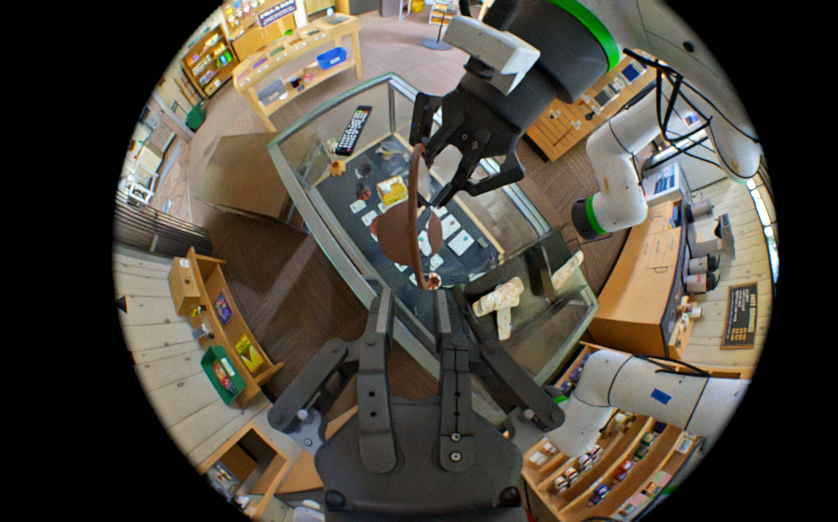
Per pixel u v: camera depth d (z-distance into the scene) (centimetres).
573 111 113.8
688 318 74.8
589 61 7.2
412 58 177.7
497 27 5.2
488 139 16.1
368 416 5.6
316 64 130.0
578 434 27.4
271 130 131.1
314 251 132.0
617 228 47.2
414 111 17.1
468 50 5.9
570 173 185.7
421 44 185.8
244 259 117.7
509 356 9.2
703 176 112.5
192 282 63.6
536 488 55.3
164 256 46.2
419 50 182.9
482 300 34.7
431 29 199.6
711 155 79.3
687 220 107.7
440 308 11.9
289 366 113.5
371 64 166.9
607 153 41.6
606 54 6.3
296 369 114.4
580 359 142.8
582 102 96.4
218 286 97.9
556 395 45.4
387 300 11.9
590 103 97.2
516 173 16.7
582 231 59.5
